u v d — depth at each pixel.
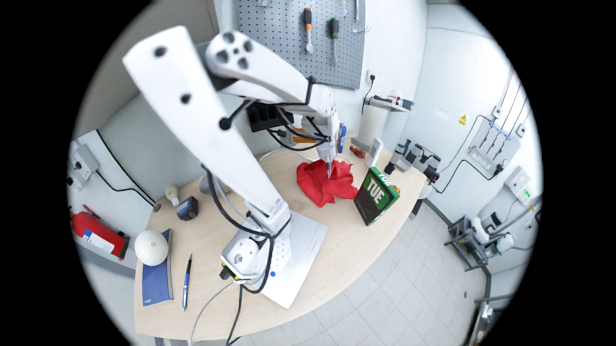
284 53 0.225
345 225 0.226
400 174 0.352
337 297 0.597
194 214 0.217
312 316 0.492
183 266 0.127
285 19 0.128
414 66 0.468
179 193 0.290
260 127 0.281
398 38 0.240
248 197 0.067
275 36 0.169
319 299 0.125
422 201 1.097
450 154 0.680
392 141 1.214
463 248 0.486
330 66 0.317
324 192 0.267
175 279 0.098
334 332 0.375
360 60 0.328
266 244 0.133
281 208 0.121
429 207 1.108
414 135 1.069
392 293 0.523
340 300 0.575
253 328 0.079
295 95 0.064
